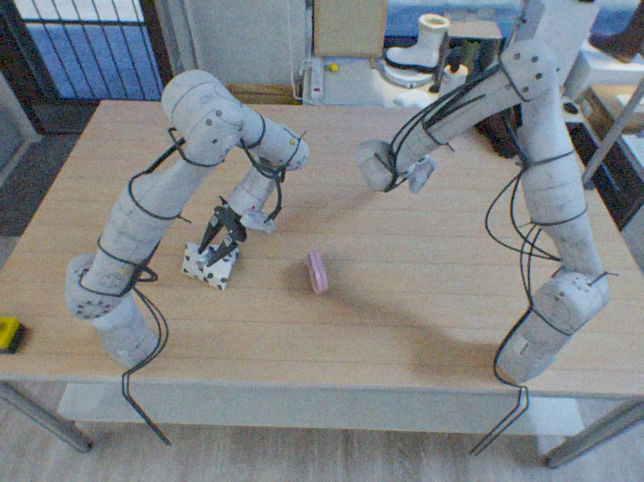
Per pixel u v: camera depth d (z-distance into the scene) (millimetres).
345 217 1339
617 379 1027
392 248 1265
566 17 1921
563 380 1024
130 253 732
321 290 1094
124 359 976
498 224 1328
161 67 2378
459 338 1088
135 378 1021
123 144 1545
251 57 2322
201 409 1463
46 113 2617
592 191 1423
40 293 1156
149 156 1507
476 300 1158
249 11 2143
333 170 1473
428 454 1601
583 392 1011
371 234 1297
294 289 1173
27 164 2557
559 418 1459
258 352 1058
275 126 814
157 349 1057
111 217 710
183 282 1183
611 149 1858
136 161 1490
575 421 1454
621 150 1779
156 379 1022
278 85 2410
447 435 1643
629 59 1990
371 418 1451
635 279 1207
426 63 2150
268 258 1237
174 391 1500
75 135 2734
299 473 1556
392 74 2185
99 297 784
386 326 1107
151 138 1568
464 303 1152
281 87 2419
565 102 2070
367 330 1099
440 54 2188
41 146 2655
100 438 1623
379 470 1566
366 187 1423
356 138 1582
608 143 1306
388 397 1496
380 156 886
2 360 1039
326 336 1087
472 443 1626
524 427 1440
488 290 1178
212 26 2202
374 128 1621
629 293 1178
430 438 1636
